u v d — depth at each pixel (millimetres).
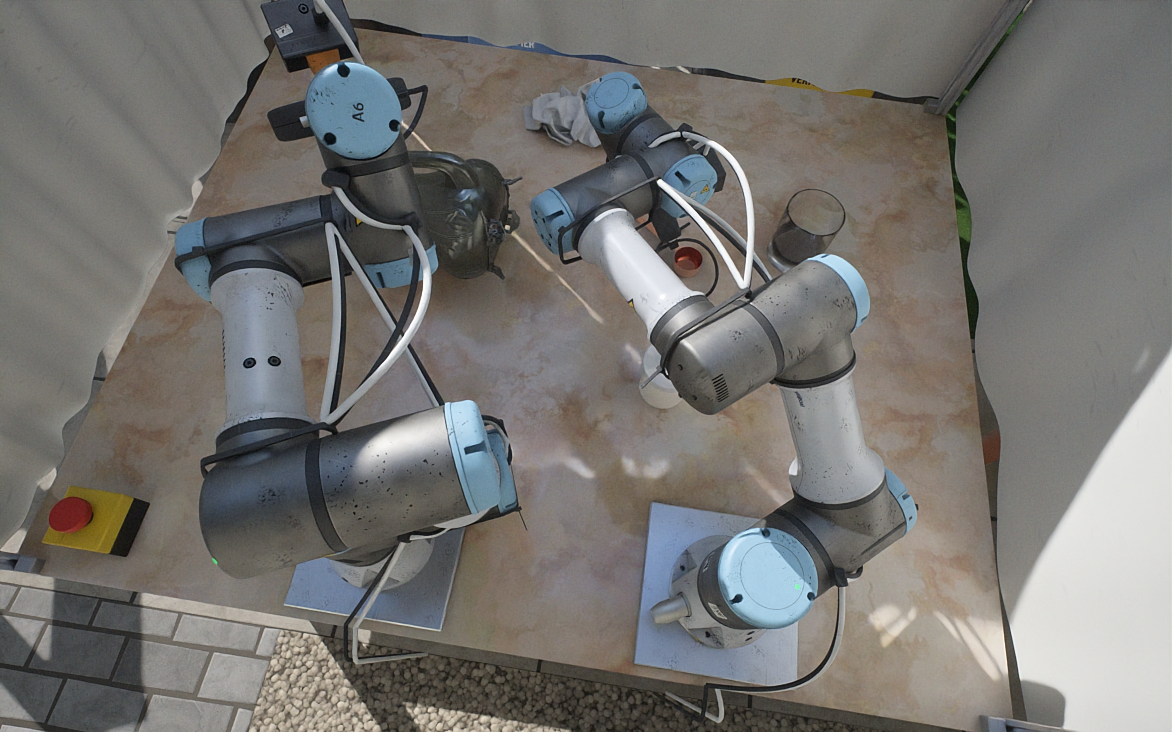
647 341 898
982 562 787
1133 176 687
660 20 1039
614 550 778
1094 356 706
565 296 924
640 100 627
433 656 1474
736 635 675
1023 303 817
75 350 820
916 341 912
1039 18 885
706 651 725
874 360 897
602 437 837
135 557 757
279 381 414
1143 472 606
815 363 520
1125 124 701
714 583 598
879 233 989
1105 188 726
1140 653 587
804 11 998
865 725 1445
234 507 356
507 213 889
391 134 433
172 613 1496
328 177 441
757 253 966
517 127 1054
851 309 511
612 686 1460
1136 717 582
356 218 464
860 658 737
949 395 879
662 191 591
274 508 358
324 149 449
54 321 785
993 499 1673
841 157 1050
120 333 1787
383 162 453
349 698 1433
